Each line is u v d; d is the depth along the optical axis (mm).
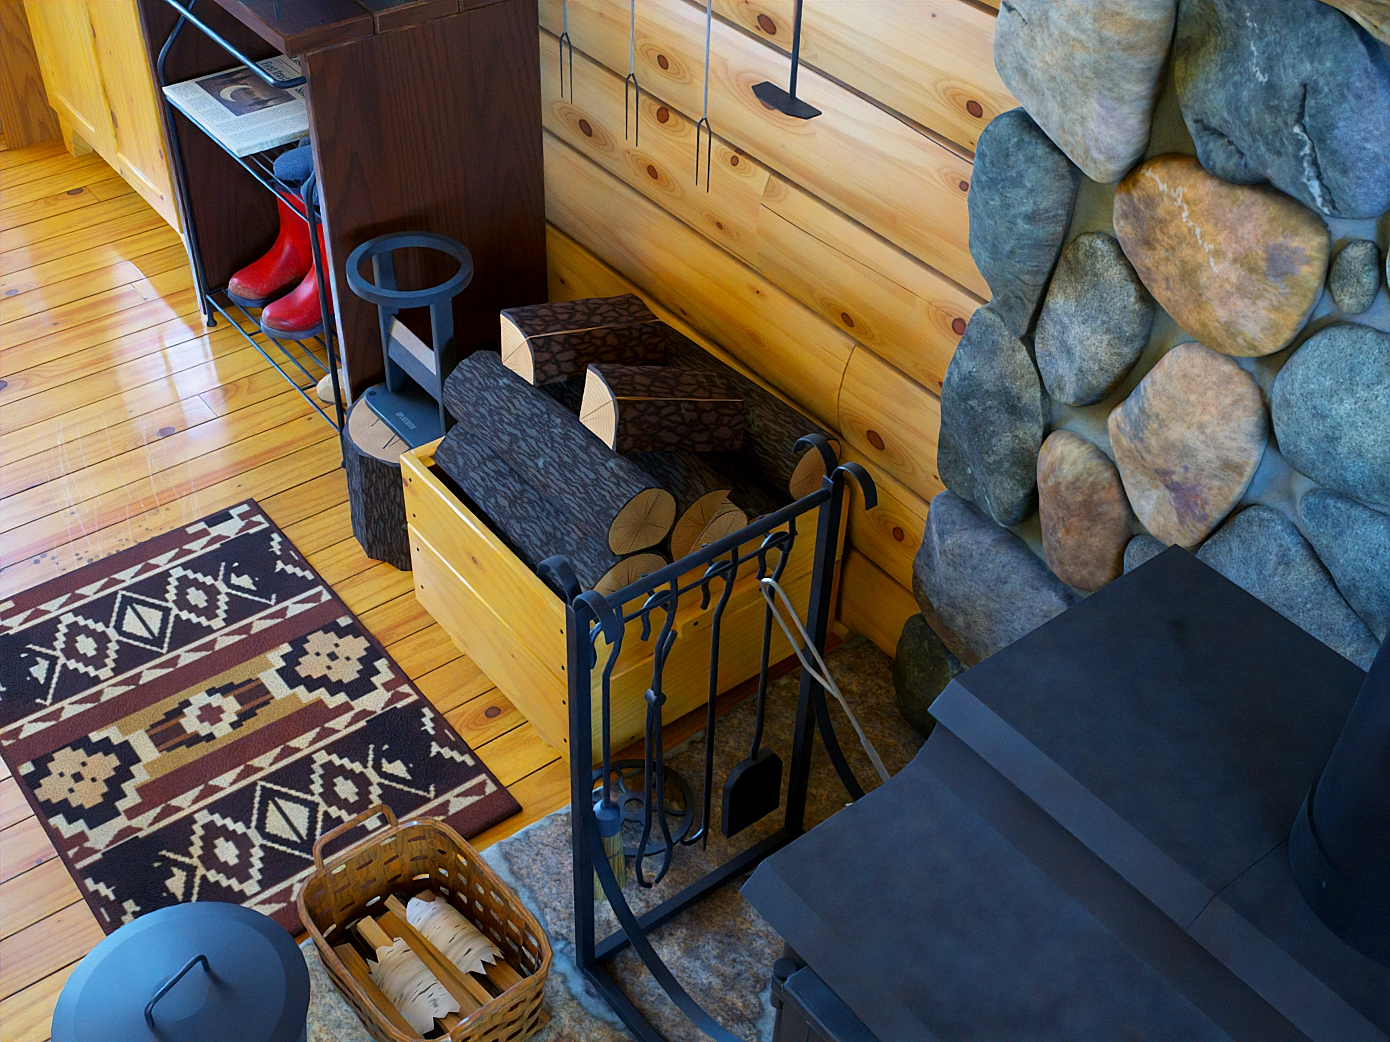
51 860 2186
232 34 2917
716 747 2313
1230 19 1464
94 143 3436
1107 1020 1139
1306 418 1532
